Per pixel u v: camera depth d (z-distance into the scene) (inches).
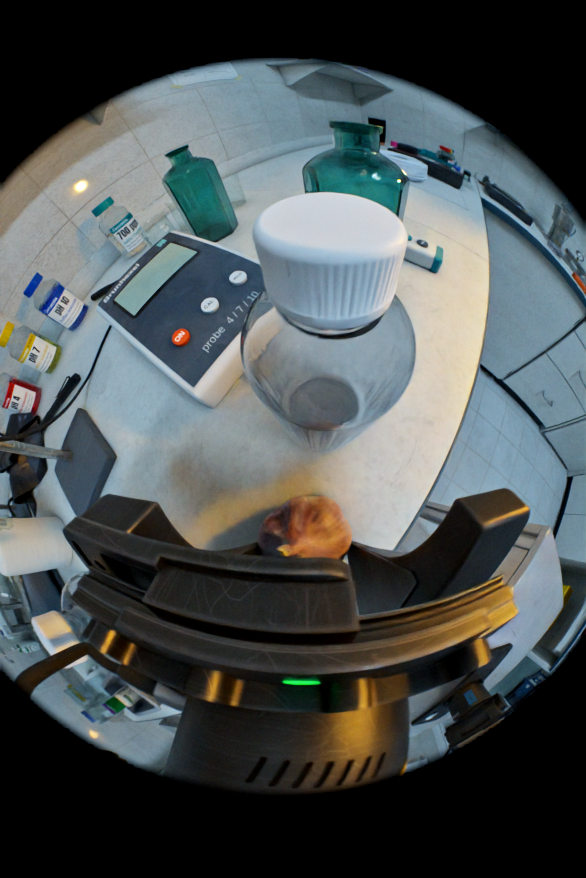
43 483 8.22
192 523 6.20
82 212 6.07
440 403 5.59
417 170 6.90
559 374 16.43
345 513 5.53
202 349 5.57
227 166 11.23
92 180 4.28
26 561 3.94
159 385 7.43
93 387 8.34
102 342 8.70
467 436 34.87
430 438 5.47
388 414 5.83
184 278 5.86
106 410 7.82
